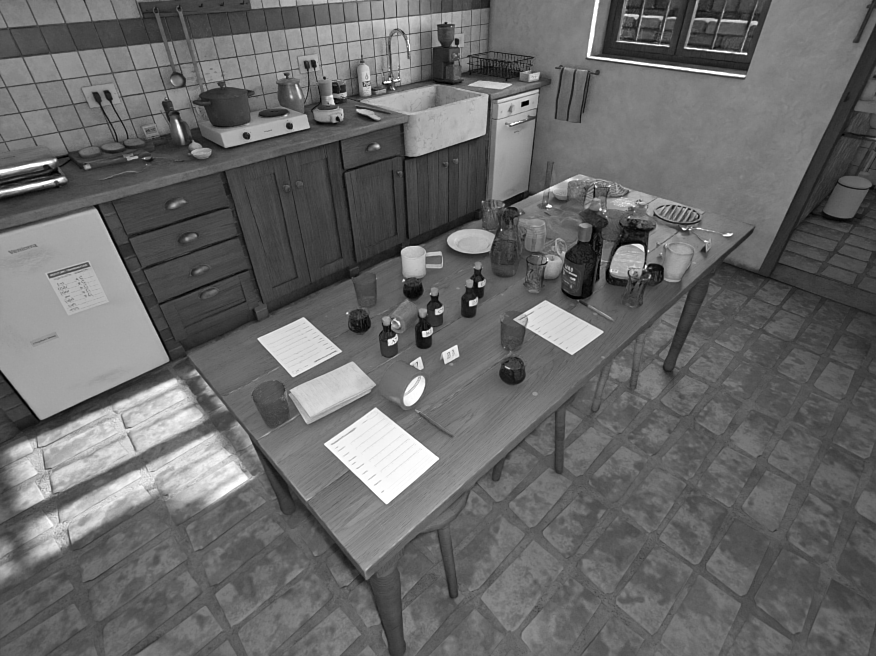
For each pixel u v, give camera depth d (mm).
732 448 1940
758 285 2883
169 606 1491
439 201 3208
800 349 2414
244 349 1298
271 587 1531
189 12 2260
